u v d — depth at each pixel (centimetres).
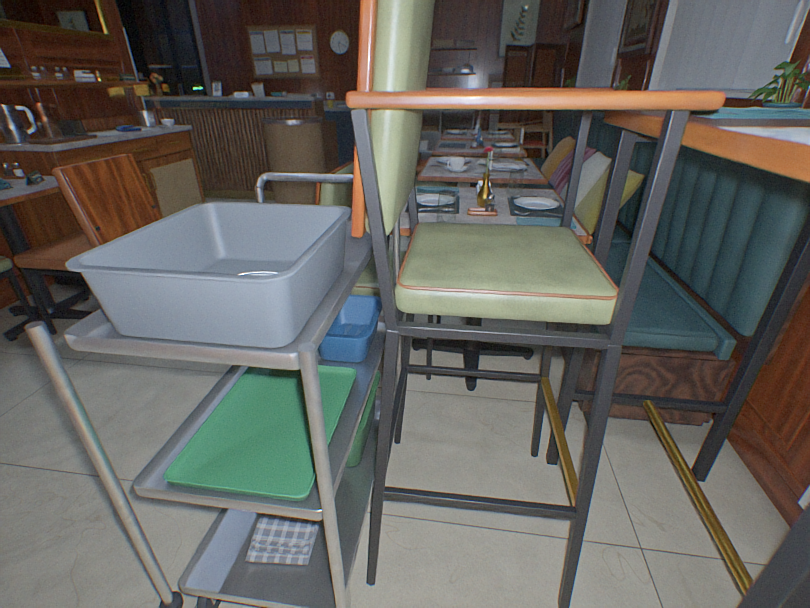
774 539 122.6
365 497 117.3
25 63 255.2
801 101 132.9
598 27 363.7
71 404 66.3
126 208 206.9
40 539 123.0
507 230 99.3
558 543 121.6
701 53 202.6
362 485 120.8
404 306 76.6
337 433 93.5
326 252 75.0
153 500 134.5
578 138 97.5
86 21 290.7
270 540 103.7
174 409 172.1
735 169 137.3
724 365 139.3
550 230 100.5
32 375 192.4
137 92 333.7
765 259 124.0
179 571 114.8
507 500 93.0
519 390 182.3
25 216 254.6
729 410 125.7
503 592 110.0
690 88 228.9
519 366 197.8
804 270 103.8
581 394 131.4
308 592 95.4
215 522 108.8
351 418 97.7
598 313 72.2
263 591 95.6
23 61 254.0
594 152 287.5
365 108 58.3
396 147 65.1
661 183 58.4
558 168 314.8
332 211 87.6
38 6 258.3
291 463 85.4
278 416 97.5
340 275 87.9
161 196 316.6
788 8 148.4
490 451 152.1
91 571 114.9
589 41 387.2
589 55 392.4
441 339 209.7
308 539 103.6
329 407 100.1
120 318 64.2
